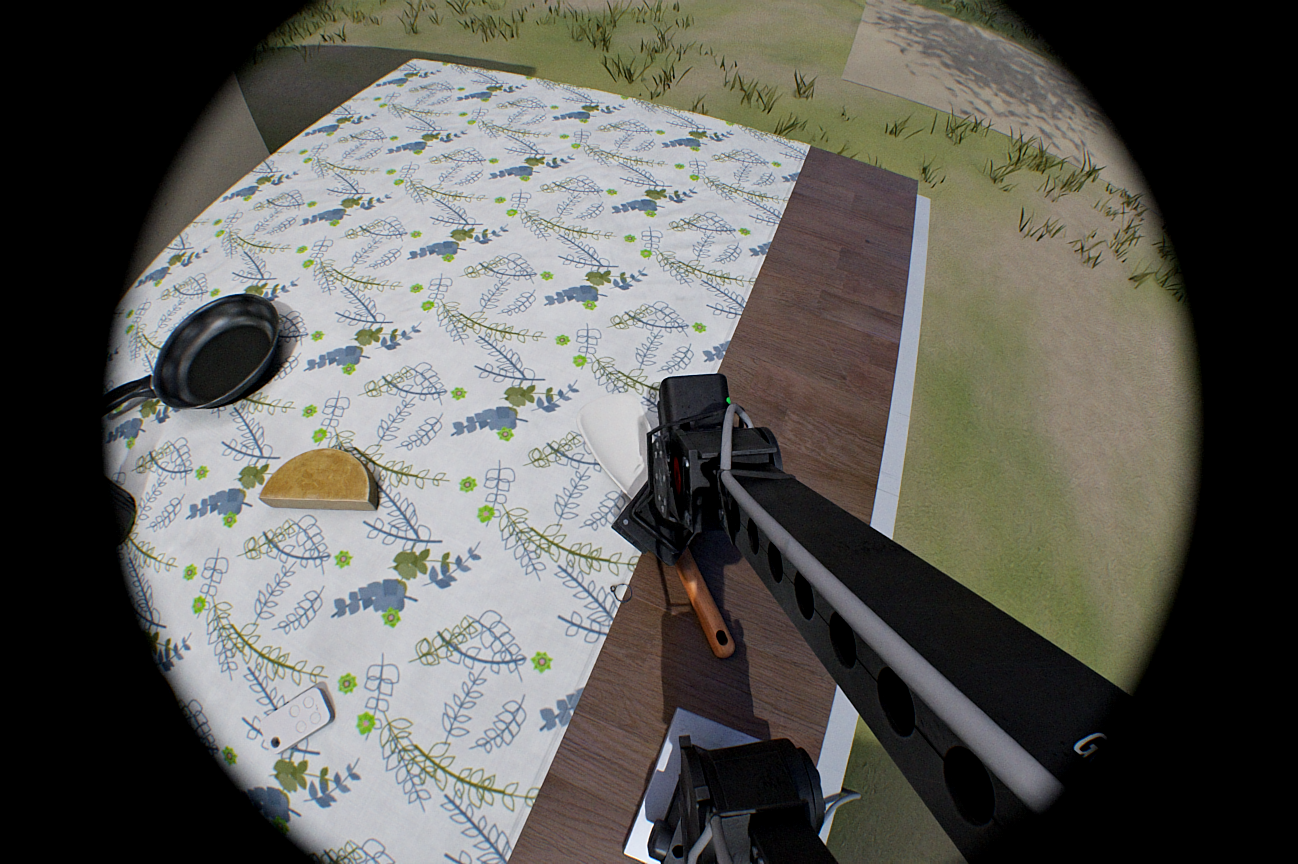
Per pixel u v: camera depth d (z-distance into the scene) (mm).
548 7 3382
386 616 483
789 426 629
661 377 656
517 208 822
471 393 627
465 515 544
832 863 201
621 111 1014
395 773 410
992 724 62
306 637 464
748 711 460
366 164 881
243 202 818
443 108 999
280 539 513
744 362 679
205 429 576
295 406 602
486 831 393
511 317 696
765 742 310
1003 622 105
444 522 538
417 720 436
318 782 397
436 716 439
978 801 87
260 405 599
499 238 781
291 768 399
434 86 1055
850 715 463
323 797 390
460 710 444
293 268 729
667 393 386
